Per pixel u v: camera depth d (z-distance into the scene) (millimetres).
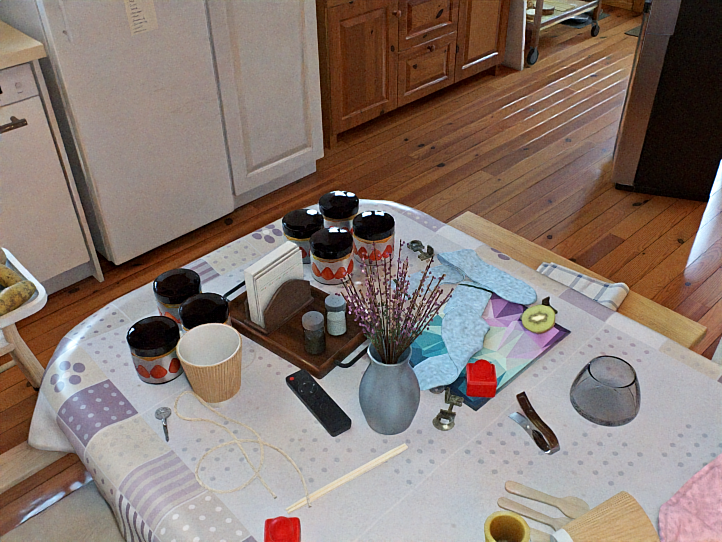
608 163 3316
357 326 1313
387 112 3803
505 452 1088
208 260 1481
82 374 1223
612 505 905
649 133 2931
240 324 1299
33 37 2256
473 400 1168
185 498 1026
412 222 1588
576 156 3376
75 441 1142
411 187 3181
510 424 1132
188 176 2712
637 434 1110
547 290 1387
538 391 1186
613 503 909
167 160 2615
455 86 4057
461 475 1057
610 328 1297
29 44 2134
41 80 2197
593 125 3630
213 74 2591
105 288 2649
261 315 1282
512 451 1090
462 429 1126
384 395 1059
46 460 1632
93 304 2576
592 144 3468
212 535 975
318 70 2962
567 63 4295
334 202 1507
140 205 2620
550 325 1259
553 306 1355
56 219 2443
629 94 2929
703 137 2872
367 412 1089
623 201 3052
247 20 2618
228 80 2674
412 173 3280
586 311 1333
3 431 2114
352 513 1010
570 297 1364
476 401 1166
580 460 1074
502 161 3352
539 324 1268
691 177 2984
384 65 3452
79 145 2382
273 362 1253
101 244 2686
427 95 3967
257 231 1563
